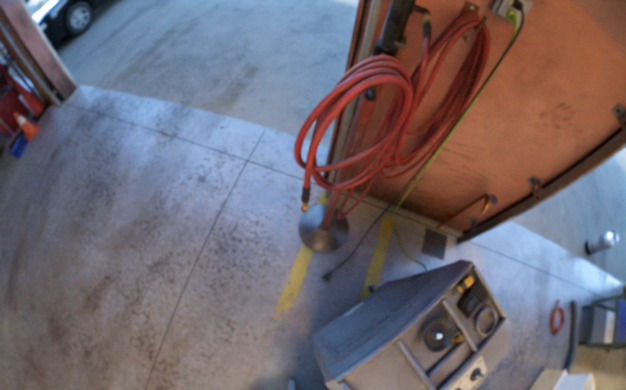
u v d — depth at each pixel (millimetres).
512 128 795
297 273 1572
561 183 750
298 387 1280
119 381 1166
